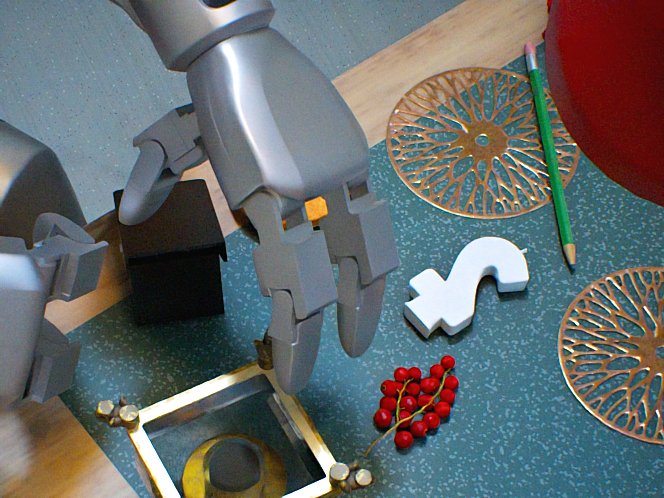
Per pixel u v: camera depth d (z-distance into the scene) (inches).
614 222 40.61
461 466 37.18
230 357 38.65
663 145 24.85
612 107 25.06
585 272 39.85
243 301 39.45
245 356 38.66
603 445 37.44
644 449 37.39
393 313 39.27
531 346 38.79
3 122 44.79
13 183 43.66
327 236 33.13
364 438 37.55
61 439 37.57
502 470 37.12
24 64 81.73
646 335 38.87
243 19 31.37
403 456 37.31
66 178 45.81
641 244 40.27
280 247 31.01
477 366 38.51
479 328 39.05
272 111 31.04
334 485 33.14
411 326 39.08
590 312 39.20
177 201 39.36
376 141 41.93
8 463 37.26
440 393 37.86
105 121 79.89
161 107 80.32
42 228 35.30
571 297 39.49
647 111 24.66
